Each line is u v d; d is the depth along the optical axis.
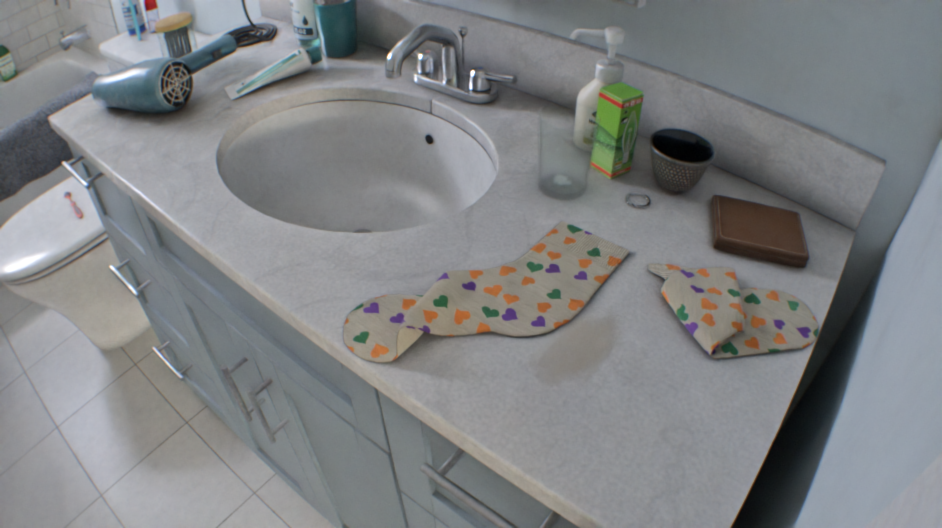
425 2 0.908
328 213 0.943
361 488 0.868
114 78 0.827
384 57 0.981
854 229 0.672
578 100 0.730
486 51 0.881
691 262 0.621
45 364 1.558
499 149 0.766
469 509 0.633
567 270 0.603
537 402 0.494
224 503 1.302
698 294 0.564
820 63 0.604
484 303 0.567
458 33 0.844
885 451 0.295
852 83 0.592
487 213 0.670
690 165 0.651
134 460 1.361
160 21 0.931
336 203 0.957
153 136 0.807
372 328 0.544
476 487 0.583
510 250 0.626
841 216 0.675
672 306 0.563
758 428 0.476
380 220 0.935
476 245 0.631
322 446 0.868
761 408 0.490
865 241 0.691
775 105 0.673
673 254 0.629
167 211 0.673
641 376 0.514
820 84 0.619
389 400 0.570
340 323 0.551
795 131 0.655
